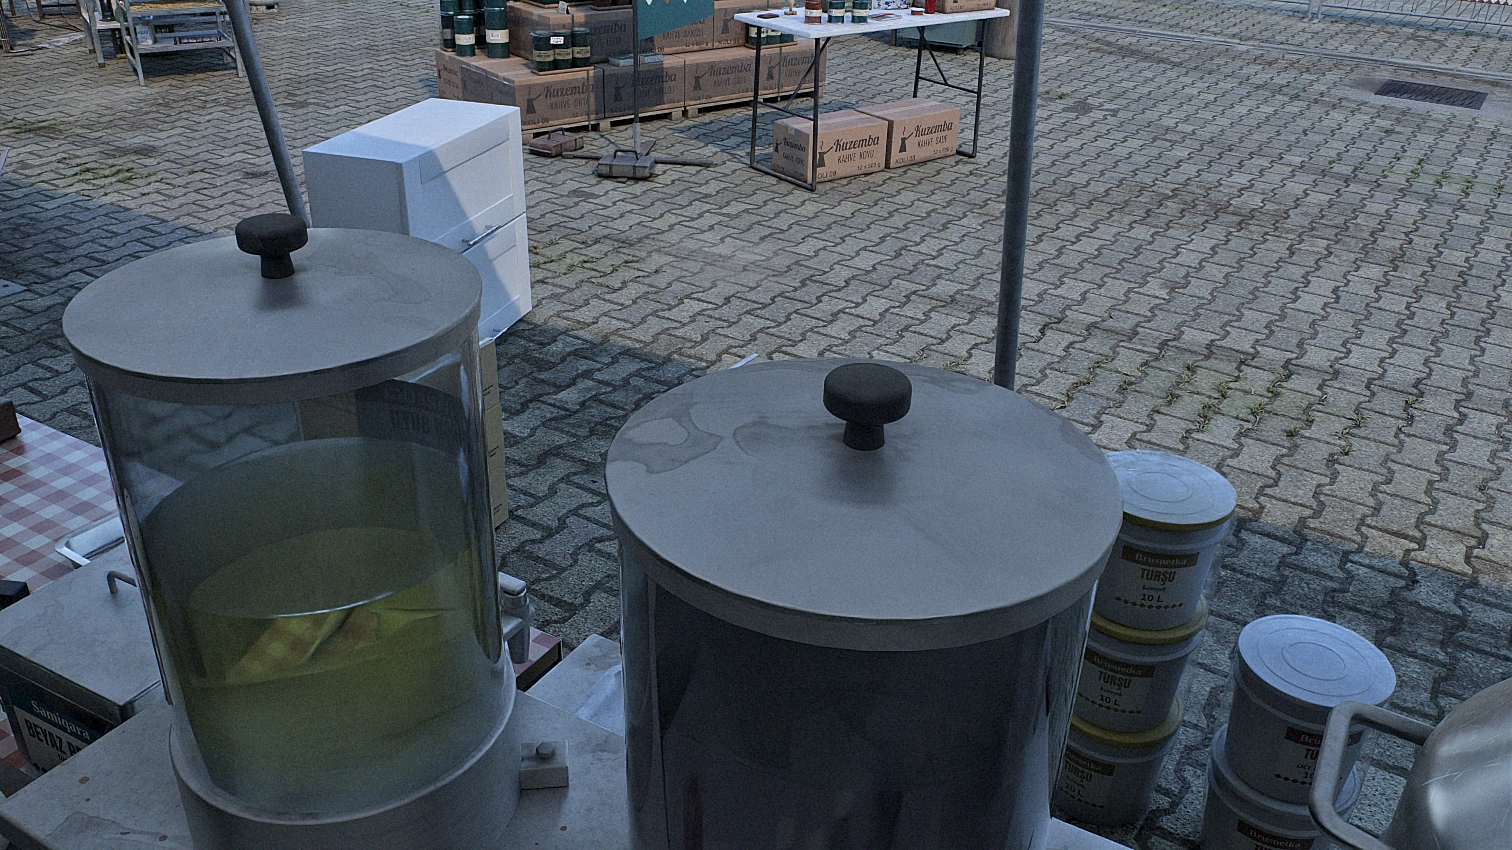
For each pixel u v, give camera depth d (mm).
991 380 4195
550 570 3110
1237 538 3349
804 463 549
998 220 5757
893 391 542
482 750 846
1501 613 3066
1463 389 4246
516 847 884
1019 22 1996
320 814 788
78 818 893
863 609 471
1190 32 10598
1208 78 8863
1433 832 462
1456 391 4235
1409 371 4366
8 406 2103
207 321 676
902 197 6033
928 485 535
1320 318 4793
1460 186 6541
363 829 795
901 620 469
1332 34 10775
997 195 6124
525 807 918
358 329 682
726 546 502
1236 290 5034
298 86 7779
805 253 5272
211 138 6633
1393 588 3155
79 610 1310
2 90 7484
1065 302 4858
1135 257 5361
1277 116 7858
